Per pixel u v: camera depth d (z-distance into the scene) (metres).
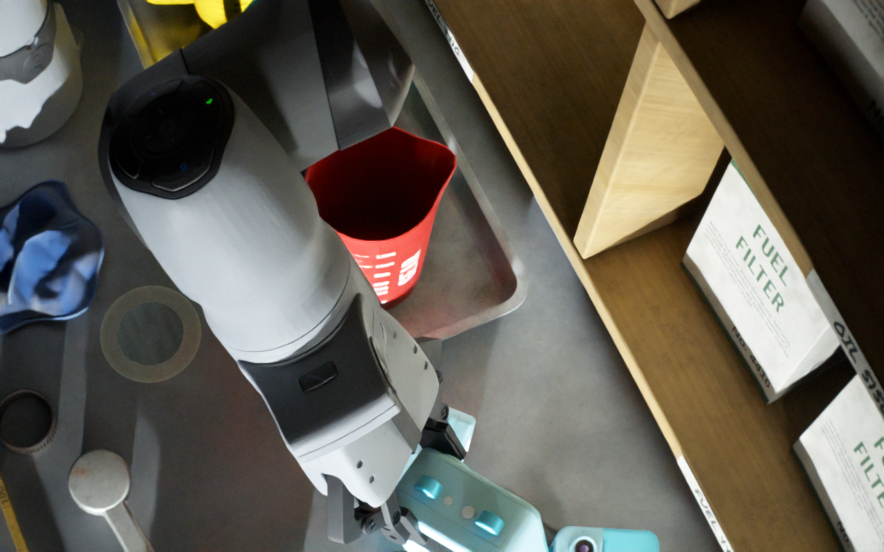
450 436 0.917
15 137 1.376
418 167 1.261
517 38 0.861
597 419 1.306
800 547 0.733
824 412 0.700
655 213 0.785
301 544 1.235
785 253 0.679
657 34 0.596
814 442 0.723
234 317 0.722
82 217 1.352
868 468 0.671
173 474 1.254
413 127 1.423
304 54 0.738
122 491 1.215
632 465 1.289
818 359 0.727
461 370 1.318
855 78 0.560
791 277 0.683
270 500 1.251
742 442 0.757
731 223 0.720
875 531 0.683
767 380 0.755
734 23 0.589
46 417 1.268
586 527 1.207
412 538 0.909
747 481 0.748
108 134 0.753
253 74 0.739
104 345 1.302
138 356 1.301
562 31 0.866
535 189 0.823
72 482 1.214
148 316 1.319
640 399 1.317
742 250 0.720
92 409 1.275
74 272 1.302
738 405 0.766
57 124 1.394
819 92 0.577
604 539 1.202
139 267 1.340
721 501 0.742
